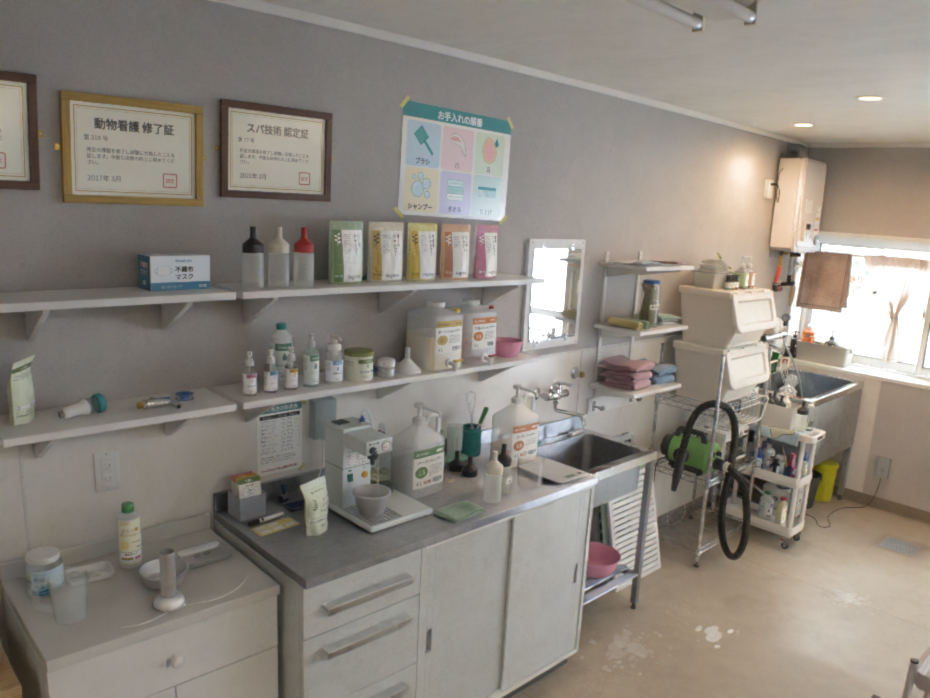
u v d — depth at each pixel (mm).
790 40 2232
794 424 4133
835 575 3880
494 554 2514
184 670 1848
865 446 4874
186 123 2044
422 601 2274
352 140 2442
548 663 2851
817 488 4785
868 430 4850
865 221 4737
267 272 2313
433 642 2377
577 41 2448
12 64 1726
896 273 4669
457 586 2410
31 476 1927
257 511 2287
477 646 2541
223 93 2108
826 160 4878
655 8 1765
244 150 2179
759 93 3193
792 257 4811
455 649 2461
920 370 4750
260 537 2156
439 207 2753
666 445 3994
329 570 1986
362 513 2280
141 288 1985
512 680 2698
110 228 1960
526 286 3154
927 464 4598
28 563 1823
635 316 3790
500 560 2543
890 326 4702
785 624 3377
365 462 2366
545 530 2668
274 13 2158
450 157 2748
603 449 3496
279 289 2121
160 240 2060
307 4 2146
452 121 2725
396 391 2773
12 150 1757
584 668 2988
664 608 3485
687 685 2899
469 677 2542
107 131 1903
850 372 4891
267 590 1967
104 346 2004
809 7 1874
